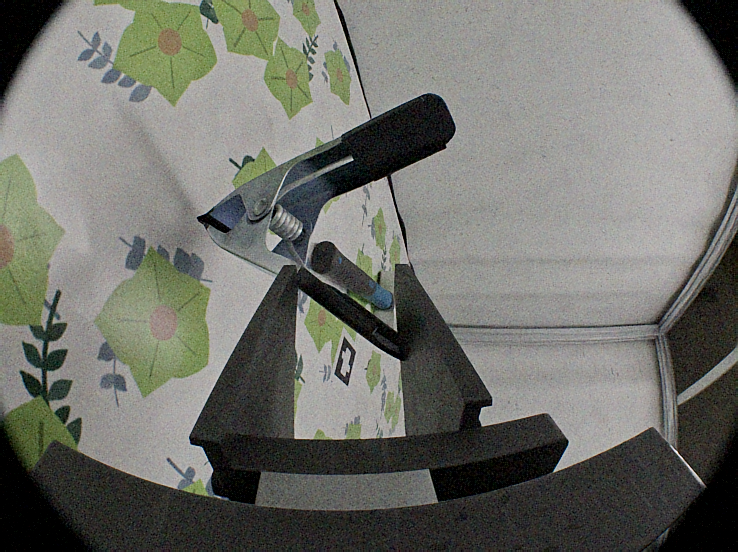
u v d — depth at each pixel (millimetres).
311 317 348
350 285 399
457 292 896
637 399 705
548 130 474
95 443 102
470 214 682
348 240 446
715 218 438
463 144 554
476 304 943
